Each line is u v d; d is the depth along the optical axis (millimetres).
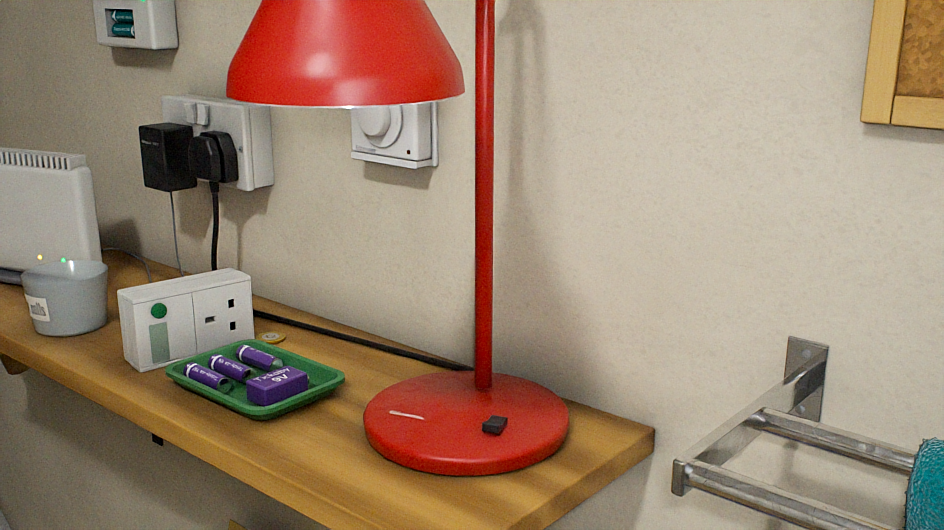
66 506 1535
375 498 643
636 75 688
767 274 655
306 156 950
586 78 716
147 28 1025
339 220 938
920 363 601
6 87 1347
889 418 622
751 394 684
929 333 594
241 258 1063
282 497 675
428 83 473
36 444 1559
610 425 747
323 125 923
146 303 835
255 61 470
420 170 851
